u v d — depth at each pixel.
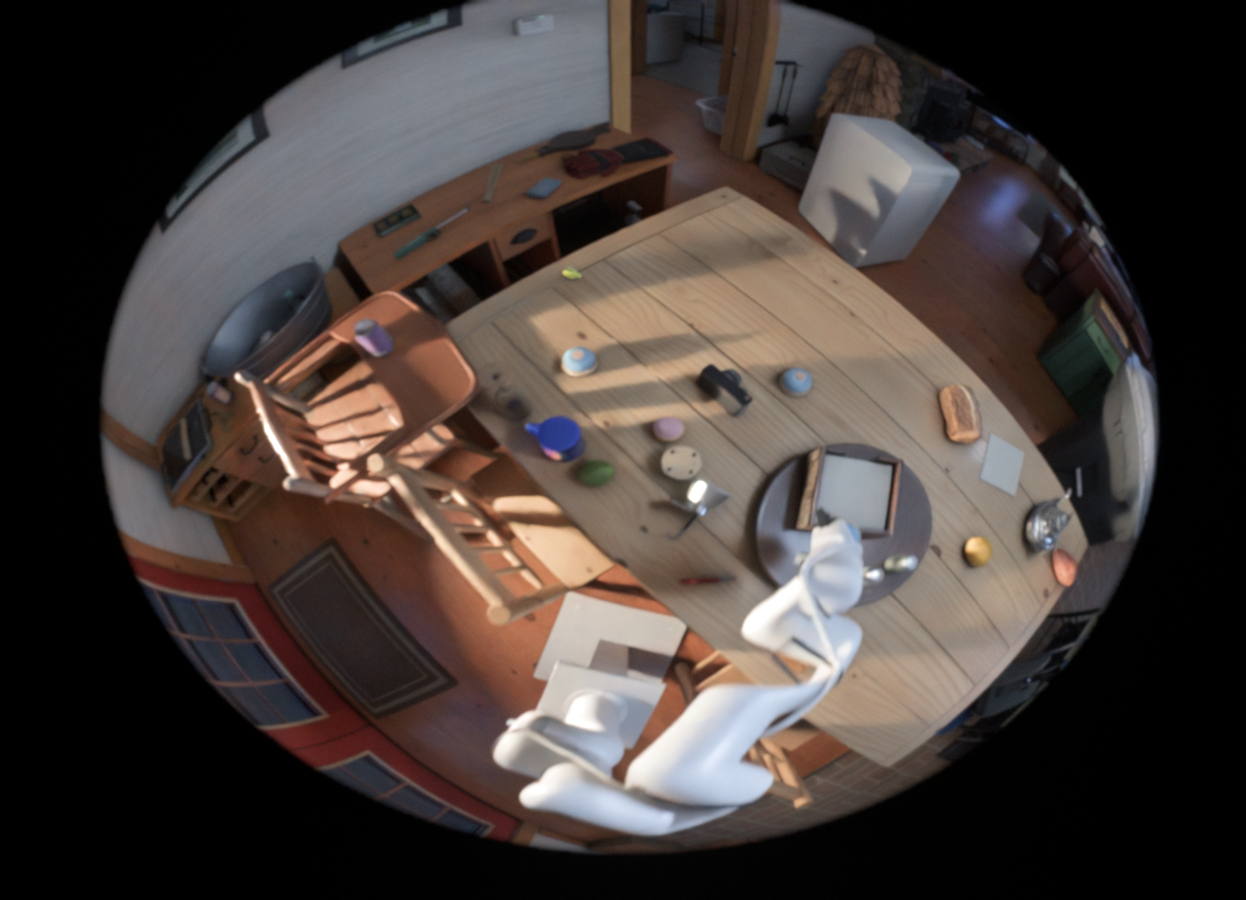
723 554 0.963
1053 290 1.983
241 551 1.624
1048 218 1.885
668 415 1.076
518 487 1.322
